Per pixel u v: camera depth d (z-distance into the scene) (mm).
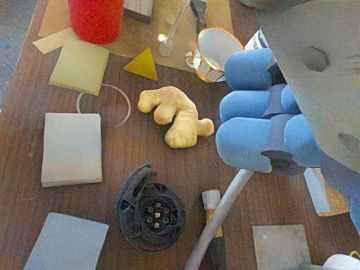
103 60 336
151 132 330
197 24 446
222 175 348
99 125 287
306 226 372
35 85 293
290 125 51
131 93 342
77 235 233
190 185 322
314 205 392
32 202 245
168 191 261
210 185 334
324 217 394
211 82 414
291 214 370
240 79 76
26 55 303
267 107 67
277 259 326
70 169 254
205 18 478
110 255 254
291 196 384
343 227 402
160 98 325
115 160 295
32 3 1298
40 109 284
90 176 260
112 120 315
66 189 262
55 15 343
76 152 263
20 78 289
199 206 315
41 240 221
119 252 258
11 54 1143
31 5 1291
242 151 58
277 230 345
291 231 354
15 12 1238
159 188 285
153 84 364
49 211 248
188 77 398
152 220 253
